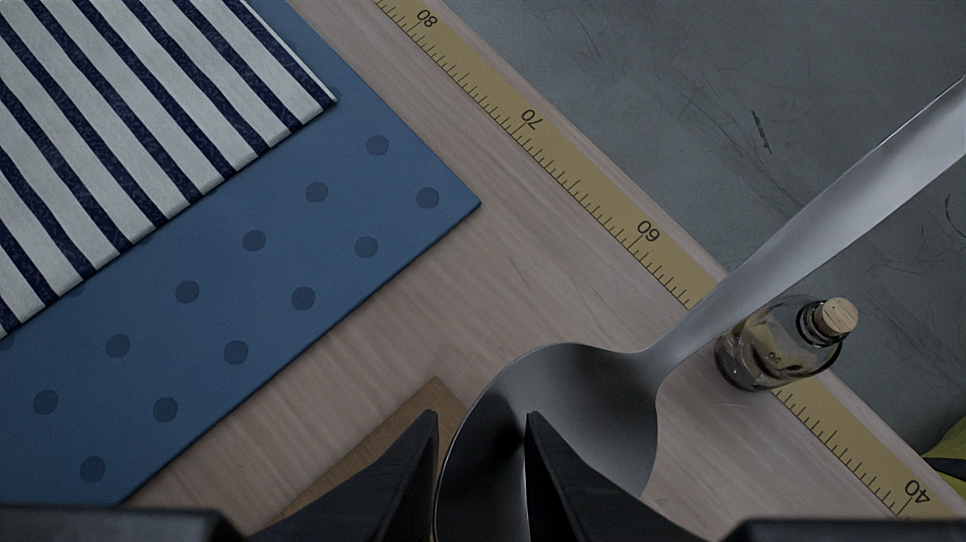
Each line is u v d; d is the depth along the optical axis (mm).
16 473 349
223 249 388
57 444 354
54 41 423
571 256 396
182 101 411
